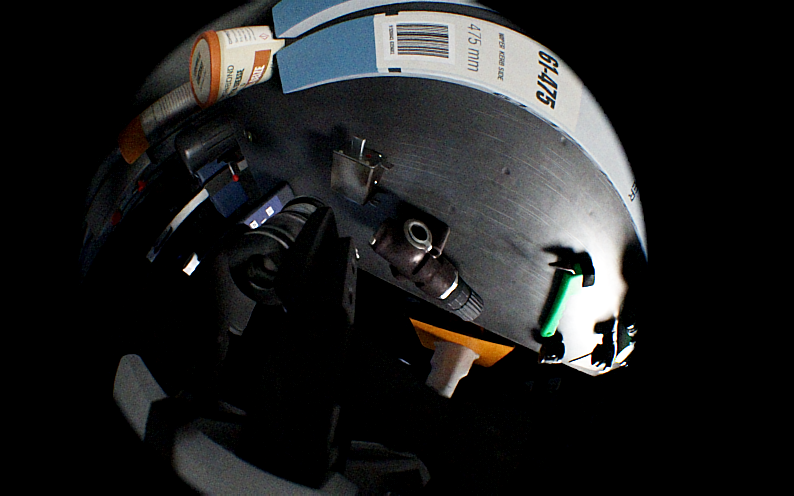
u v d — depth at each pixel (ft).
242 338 9.403
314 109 0.402
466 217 0.448
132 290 1.811
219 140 0.933
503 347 0.976
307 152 0.590
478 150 0.279
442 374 1.331
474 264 0.559
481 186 0.345
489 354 1.226
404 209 0.577
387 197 0.578
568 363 0.388
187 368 2.654
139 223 3.785
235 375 4.932
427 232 0.482
